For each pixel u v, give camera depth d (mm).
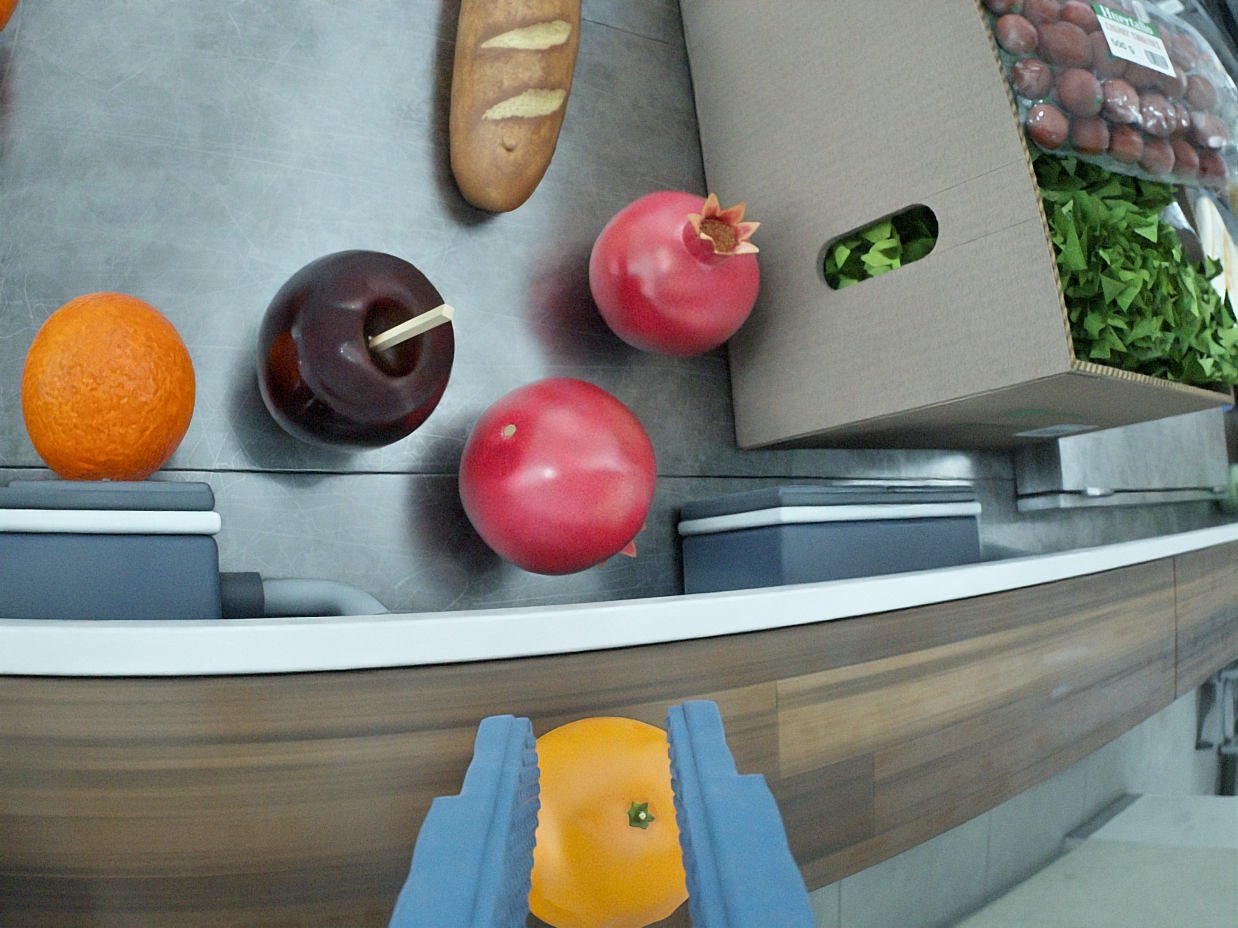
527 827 170
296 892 223
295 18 419
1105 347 388
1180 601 566
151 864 201
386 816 243
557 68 454
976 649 400
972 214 387
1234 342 482
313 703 237
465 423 449
